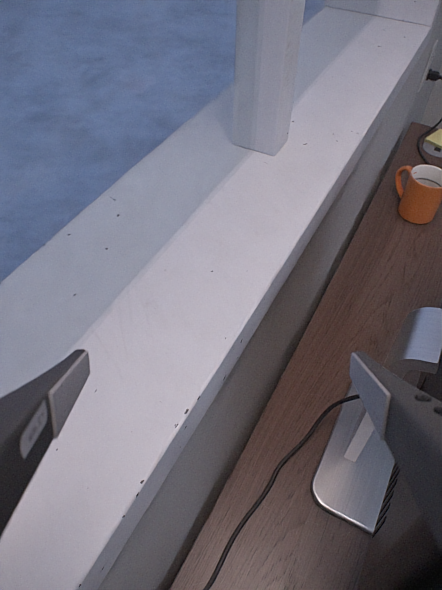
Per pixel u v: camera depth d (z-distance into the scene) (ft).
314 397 2.242
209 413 1.423
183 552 1.959
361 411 2.064
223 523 1.861
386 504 1.361
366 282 2.744
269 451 2.063
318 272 2.472
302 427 2.139
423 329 1.439
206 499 1.973
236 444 2.145
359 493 1.910
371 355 2.405
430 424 0.365
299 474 1.996
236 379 1.595
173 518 1.525
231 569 1.752
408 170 3.046
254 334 1.584
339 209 2.306
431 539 0.801
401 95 2.947
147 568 1.458
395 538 1.000
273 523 1.863
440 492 0.326
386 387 0.443
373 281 2.750
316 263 2.281
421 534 0.828
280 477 1.987
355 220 3.211
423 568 0.901
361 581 1.290
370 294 2.682
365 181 2.884
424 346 1.389
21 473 0.366
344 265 2.835
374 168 3.082
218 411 1.528
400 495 1.165
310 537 1.829
